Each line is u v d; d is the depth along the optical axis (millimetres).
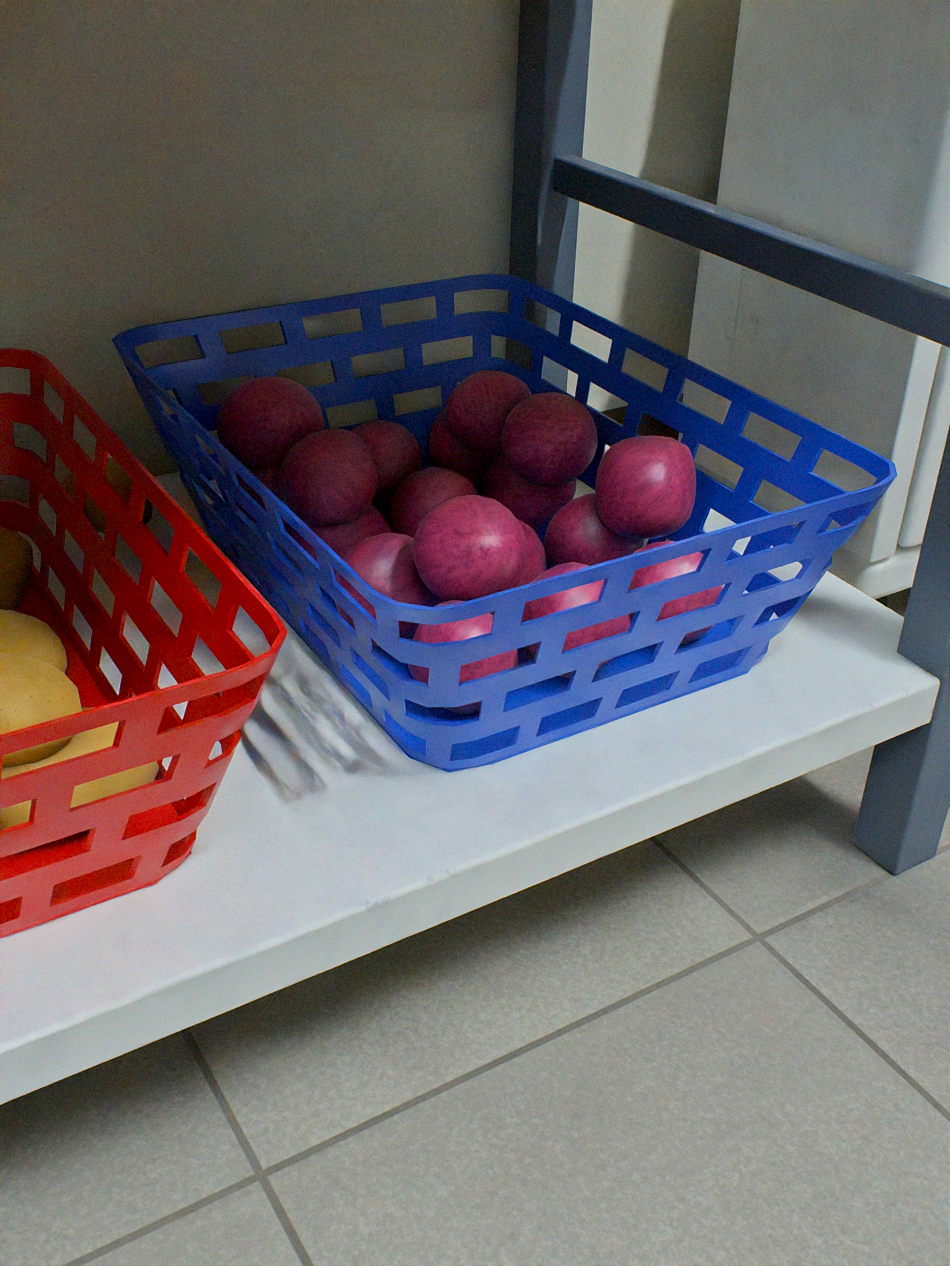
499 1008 683
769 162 914
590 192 876
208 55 792
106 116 778
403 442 819
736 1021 680
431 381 902
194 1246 565
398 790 613
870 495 632
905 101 804
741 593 637
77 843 571
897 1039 672
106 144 785
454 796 610
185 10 773
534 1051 660
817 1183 600
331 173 868
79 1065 504
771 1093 642
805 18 854
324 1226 575
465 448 841
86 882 550
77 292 817
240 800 604
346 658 643
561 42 864
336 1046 659
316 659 706
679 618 623
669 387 782
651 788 619
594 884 764
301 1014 676
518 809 603
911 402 868
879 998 696
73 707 552
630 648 619
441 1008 682
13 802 469
